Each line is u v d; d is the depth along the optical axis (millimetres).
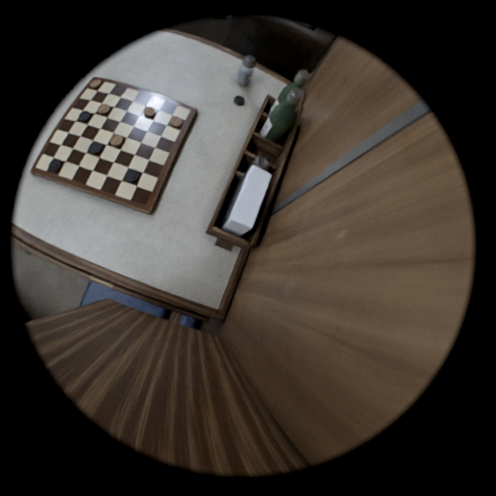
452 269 90
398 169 153
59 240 373
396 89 183
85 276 386
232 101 530
